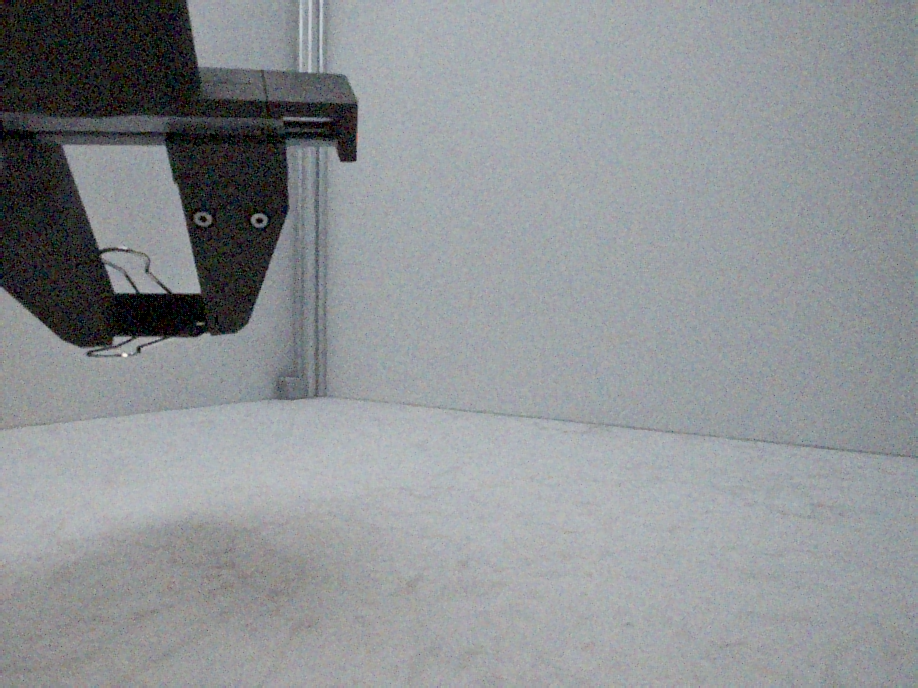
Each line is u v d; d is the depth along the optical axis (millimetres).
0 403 475
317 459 371
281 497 285
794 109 431
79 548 216
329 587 185
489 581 190
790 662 144
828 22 418
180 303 222
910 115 391
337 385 730
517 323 574
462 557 210
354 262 711
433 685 134
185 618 164
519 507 272
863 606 174
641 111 499
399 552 215
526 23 566
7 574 193
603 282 521
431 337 639
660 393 491
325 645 150
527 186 566
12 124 149
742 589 186
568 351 542
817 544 226
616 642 153
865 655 148
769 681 136
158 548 217
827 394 420
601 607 173
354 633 156
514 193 575
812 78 424
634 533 237
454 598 178
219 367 645
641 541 228
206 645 150
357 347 708
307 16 715
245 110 164
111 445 411
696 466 360
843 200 414
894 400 397
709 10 466
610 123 516
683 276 480
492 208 591
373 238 691
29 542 222
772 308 441
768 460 379
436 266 634
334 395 734
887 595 182
